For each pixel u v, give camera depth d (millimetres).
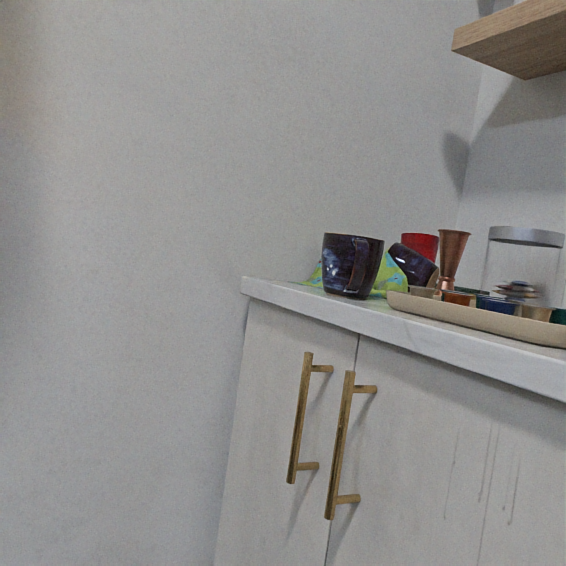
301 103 1006
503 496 473
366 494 634
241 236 985
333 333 723
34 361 854
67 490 902
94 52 837
